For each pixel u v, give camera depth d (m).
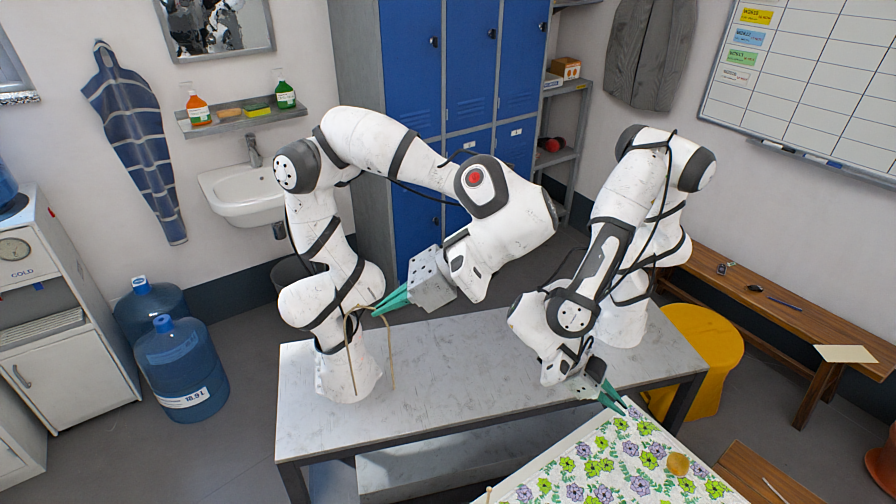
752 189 2.194
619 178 0.983
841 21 1.737
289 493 1.237
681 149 1.003
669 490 1.059
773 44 1.931
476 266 0.735
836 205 1.939
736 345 1.880
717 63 2.132
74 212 1.885
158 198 1.918
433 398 1.298
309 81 2.157
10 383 1.737
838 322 1.948
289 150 0.905
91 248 1.983
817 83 1.851
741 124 2.131
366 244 2.624
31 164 1.737
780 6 1.872
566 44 2.822
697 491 1.059
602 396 1.068
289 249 2.532
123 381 1.979
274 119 2.013
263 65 2.013
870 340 1.869
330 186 0.987
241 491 1.778
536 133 2.507
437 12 1.854
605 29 2.569
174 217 1.981
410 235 2.355
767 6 1.907
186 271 2.265
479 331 1.506
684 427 2.024
